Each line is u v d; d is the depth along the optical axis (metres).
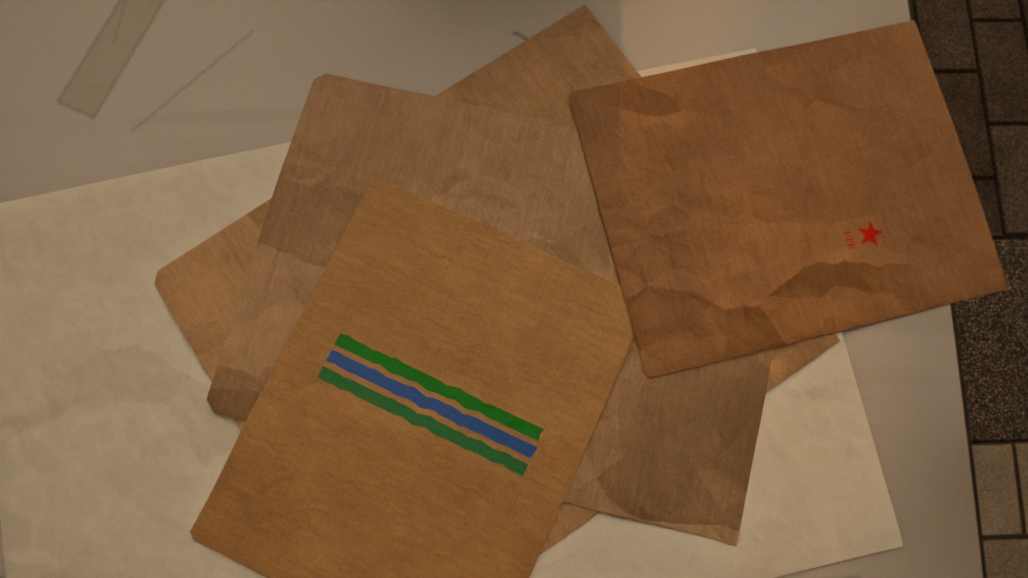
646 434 0.333
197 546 0.327
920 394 0.341
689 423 0.334
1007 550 1.029
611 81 0.369
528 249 0.350
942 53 1.177
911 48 0.373
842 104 0.367
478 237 0.351
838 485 0.332
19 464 0.334
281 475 0.330
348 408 0.336
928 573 0.325
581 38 0.373
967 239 0.355
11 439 0.336
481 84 0.368
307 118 0.365
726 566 0.325
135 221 0.356
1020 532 1.034
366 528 0.327
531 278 0.347
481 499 0.328
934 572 0.325
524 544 0.324
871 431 0.338
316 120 0.365
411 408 0.336
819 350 0.342
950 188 0.359
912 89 0.369
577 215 0.354
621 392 0.338
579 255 0.350
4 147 0.366
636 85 0.367
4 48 0.376
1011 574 1.023
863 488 0.331
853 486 0.331
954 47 1.179
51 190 0.361
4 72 0.374
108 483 0.333
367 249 0.350
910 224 0.355
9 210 0.357
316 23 0.378
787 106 0.366
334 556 0.324
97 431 0.337
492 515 0.327
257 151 0.363
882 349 0.345
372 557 0.324
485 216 0.354
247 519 0.327
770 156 0.360
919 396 0.341
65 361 0.344
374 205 0.353
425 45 0.375
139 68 0.374
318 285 0.346
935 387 0.341
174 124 0.368
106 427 0.338
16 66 0.374
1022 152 1.145
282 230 0.352
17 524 0.329
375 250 0.350
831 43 0.373
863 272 0.350
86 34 0.377
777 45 0.375
